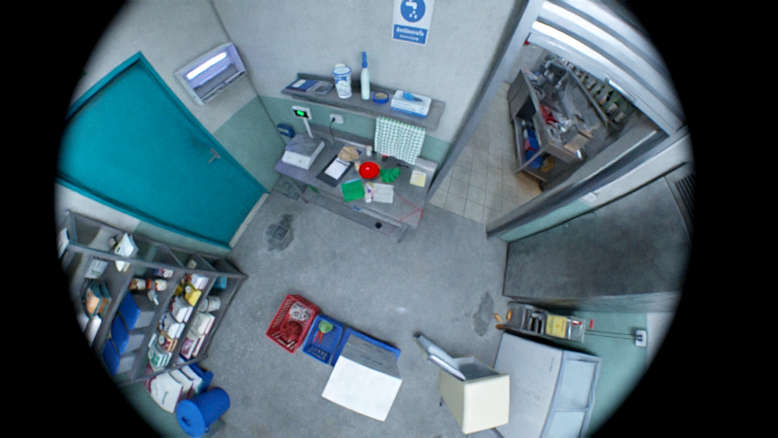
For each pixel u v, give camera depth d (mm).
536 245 1504
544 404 663
